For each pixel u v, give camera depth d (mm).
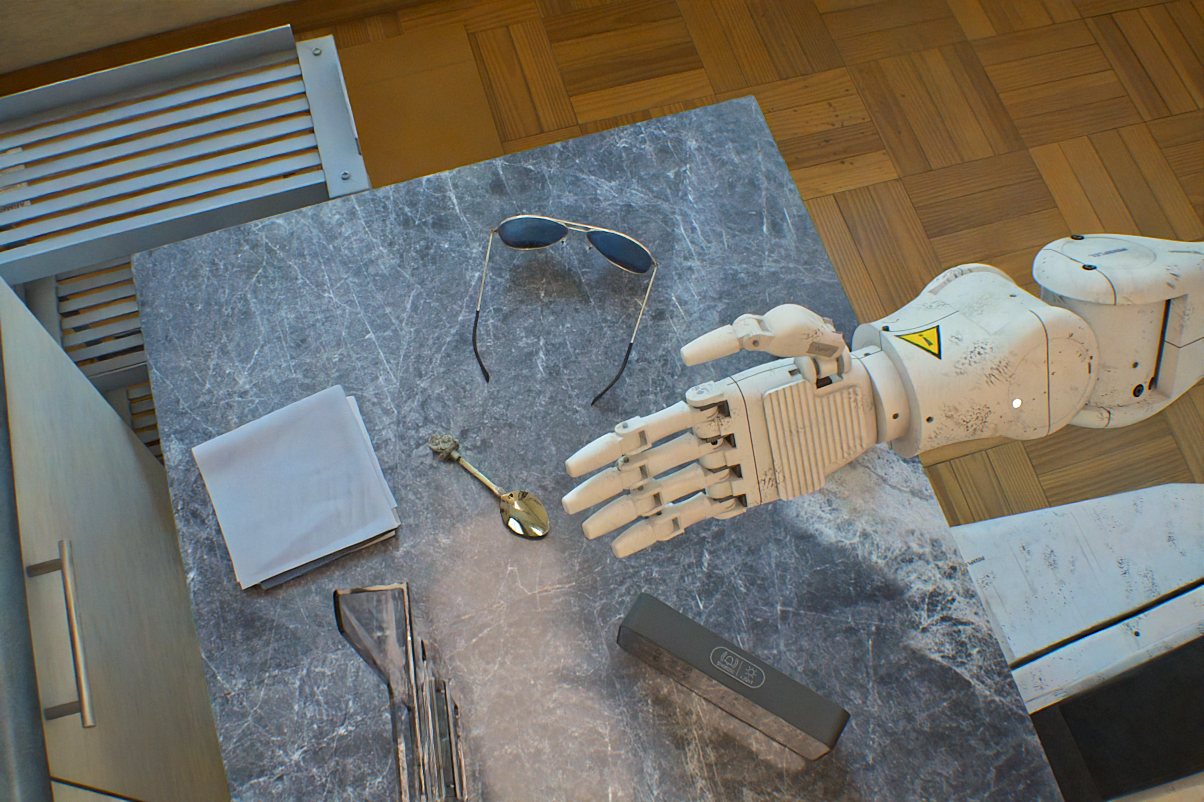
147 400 1673
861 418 646
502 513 897
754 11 2063
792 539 896
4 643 705
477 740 833
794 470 648
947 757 830
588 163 1034
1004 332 623
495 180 1026
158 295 977
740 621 870
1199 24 2078
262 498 895
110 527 1076
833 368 630
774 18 2058
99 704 912
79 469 1027
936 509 907
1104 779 1084
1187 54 2047
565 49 2023
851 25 2054
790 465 646
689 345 587
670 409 628
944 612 874
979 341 626
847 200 1903
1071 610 1245
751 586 881
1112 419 668
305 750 828
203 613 868
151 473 1283
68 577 832
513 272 988
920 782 823
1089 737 1095
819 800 818
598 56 2017
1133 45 2051
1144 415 673
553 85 1991
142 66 1218
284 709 840
